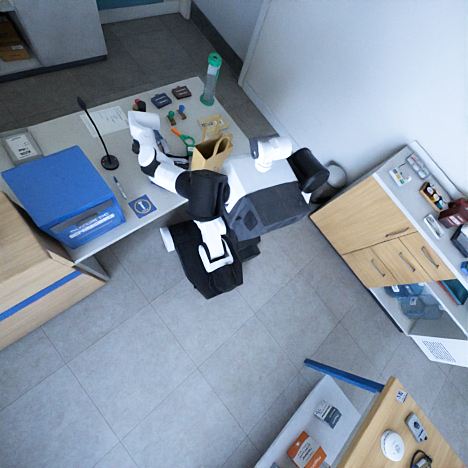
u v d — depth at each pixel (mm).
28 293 931
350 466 997
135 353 1589
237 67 2573
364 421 1102
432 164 1667
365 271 2118
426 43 1382
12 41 1785
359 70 1707
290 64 2068
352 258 2150
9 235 675
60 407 1396
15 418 1325
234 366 1753
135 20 2459
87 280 1263
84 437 1389
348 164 2181
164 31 2537
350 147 2076
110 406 1467
